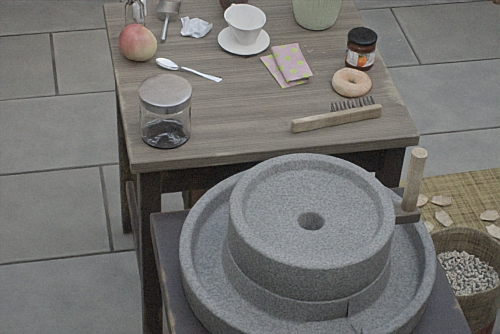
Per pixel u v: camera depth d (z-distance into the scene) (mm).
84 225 2941
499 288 2442
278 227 1878
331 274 1784
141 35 2270
